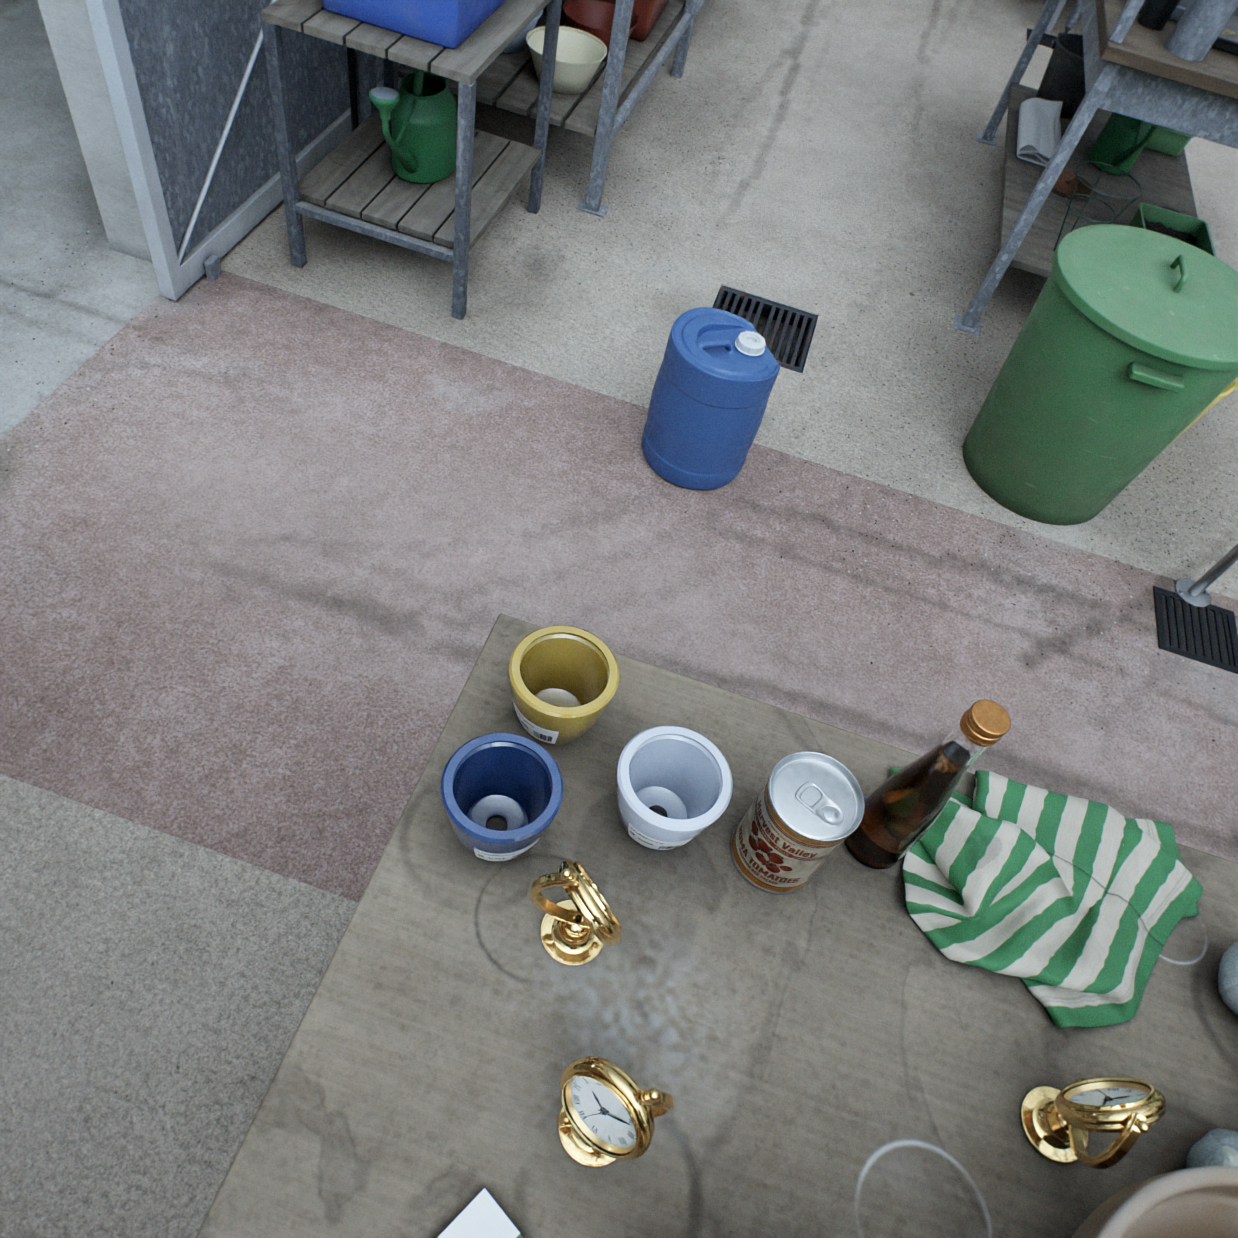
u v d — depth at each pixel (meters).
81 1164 1.271
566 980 0.691
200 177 2.278
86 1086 1.325
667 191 3.033
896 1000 0.721
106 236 2.448
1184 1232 0.592
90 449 2.014
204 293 2.376
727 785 0.719
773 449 2.367
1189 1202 0.577
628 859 0.754
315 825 1.602
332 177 2.421
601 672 0.788
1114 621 2.197
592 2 2.997
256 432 2.121
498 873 0.730
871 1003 0.716
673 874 0.753
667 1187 0.622
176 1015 1.397
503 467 2.179
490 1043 0.657
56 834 1.525
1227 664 2.167
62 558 1.840
